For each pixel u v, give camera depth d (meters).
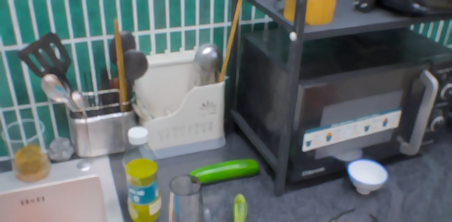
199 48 1.061
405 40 1.088
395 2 0.877
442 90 1.011
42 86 1.006
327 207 0.983
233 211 0.939
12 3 0.933
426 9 0.848
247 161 1.053
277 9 0.916
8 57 0.985
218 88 1.076
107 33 1.035
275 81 0.978
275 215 0.959
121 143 1.112
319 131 0.945
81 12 0.990
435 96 1.037
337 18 0.877
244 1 1.110
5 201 1.007
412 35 1.118
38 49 0.944
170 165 1.099
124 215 0.949
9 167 1.077
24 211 1.037
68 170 1.069
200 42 1.127
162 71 1.074
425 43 1.074
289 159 0.982
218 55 1.068
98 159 1.108
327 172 1.024
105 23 1.021
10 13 0.941
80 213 1.094
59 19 0.982
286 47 1.034
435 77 1.004
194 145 1.135
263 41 1.063
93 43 1.035
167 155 1.119
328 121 0.947
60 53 0.974
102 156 1.119
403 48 1.044
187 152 1.135
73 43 1.020
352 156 1.030
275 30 1.126
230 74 1.137
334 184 1.050
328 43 1.061
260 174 1.076
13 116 1.058
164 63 1.063
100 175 1.056
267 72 1.006
